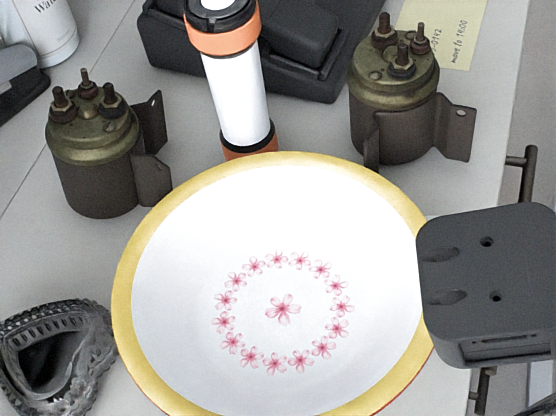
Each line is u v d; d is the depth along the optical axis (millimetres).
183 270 525
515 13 673
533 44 1723
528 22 1770
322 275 526
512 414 1217
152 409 488
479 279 237
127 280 495
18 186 623
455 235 249
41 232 590
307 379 480
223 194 540
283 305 516
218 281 534
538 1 1810
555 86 1637
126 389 499
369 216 517
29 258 576
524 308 227
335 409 425
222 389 467
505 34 658
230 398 457
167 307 505
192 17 470
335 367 483
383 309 491
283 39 602
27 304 550
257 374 487
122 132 532
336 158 534
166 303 506
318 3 662
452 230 250
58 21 682
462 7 686
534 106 1610
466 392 469
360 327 498
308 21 606
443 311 236
